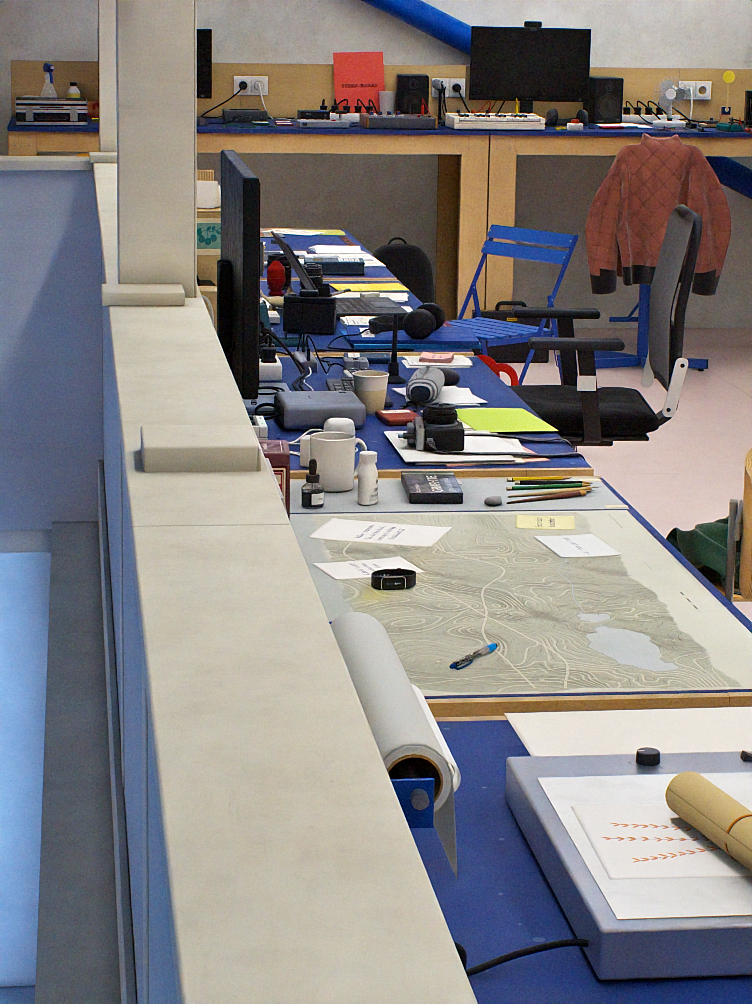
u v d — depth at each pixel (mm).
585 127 10704
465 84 11025
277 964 1591
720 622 3470
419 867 1767
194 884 1727
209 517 2878
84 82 10799
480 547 3897
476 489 4328
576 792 2573
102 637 6919
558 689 3133
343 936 1639
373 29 11122
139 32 4655
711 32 11320
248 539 2771
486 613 3498
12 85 10762
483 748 2892
